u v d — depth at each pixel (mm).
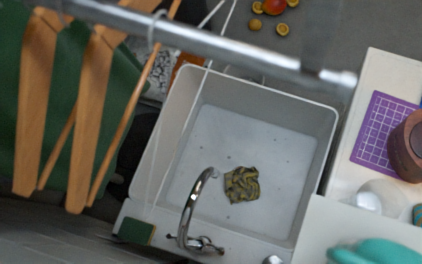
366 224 659
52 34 505
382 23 2314
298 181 1532
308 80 383
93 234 1374
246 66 392
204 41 389
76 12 401
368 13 2328
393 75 1193
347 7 2335
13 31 662
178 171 1534
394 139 1068
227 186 1479
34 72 495
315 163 1438
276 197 1516
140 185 1262
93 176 1091
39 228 1115
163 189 1467
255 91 1334
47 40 499
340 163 1127
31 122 518
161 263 1217
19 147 517
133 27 395
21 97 495
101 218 2026
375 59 1205
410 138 979
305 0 2341
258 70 392
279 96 1311
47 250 859
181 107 1401
